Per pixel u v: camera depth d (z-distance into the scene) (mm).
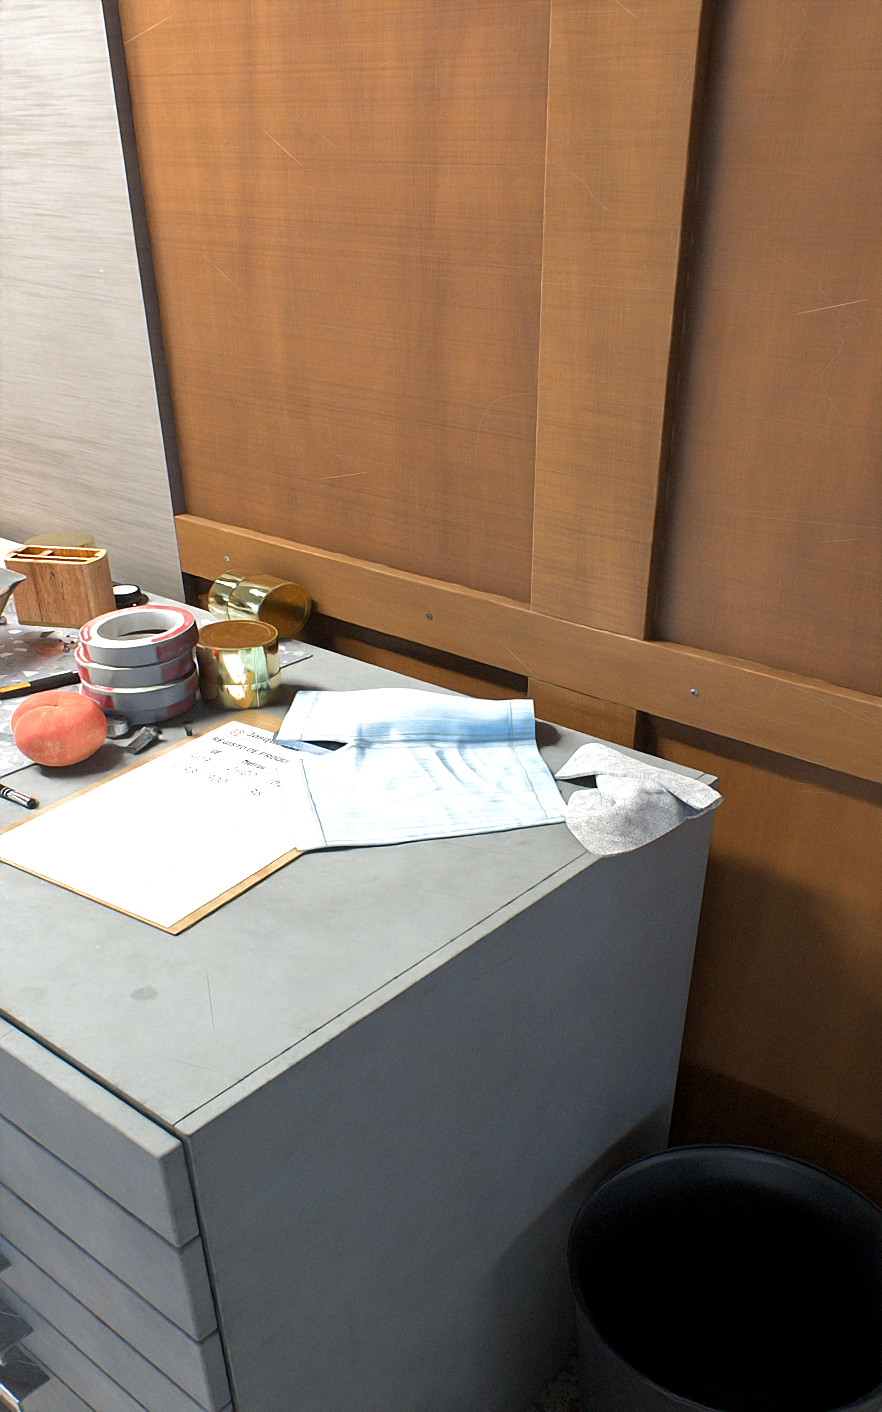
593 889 1038
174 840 1046
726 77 923
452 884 991
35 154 1419
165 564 1621
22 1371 1175
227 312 1365
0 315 1603
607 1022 1169
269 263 1294
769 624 1111
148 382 1476
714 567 1120
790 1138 1393
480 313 1156
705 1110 1463
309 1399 1000
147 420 1510
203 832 1058
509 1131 1095
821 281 947
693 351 1039
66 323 1524
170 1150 745
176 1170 756
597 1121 1245
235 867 1008
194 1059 808
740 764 1202
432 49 1065
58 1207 910
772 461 1039
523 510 1229
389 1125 929
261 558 1491
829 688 1089
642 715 1243
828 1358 1327
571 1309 1404
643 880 1108
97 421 1574
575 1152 1232
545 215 1049
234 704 1276
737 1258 1363
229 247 1319
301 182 1219
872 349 945
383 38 1090
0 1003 860
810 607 1078
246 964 898
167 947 917
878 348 942
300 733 1197
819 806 1166
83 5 1270
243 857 1022
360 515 1378
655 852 1105
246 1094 779
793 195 931
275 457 1422
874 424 970
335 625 1489
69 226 1439
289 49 1157
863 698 1070
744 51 907
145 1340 922
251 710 1276
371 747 1177
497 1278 1203
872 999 1230
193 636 1241
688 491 1102
